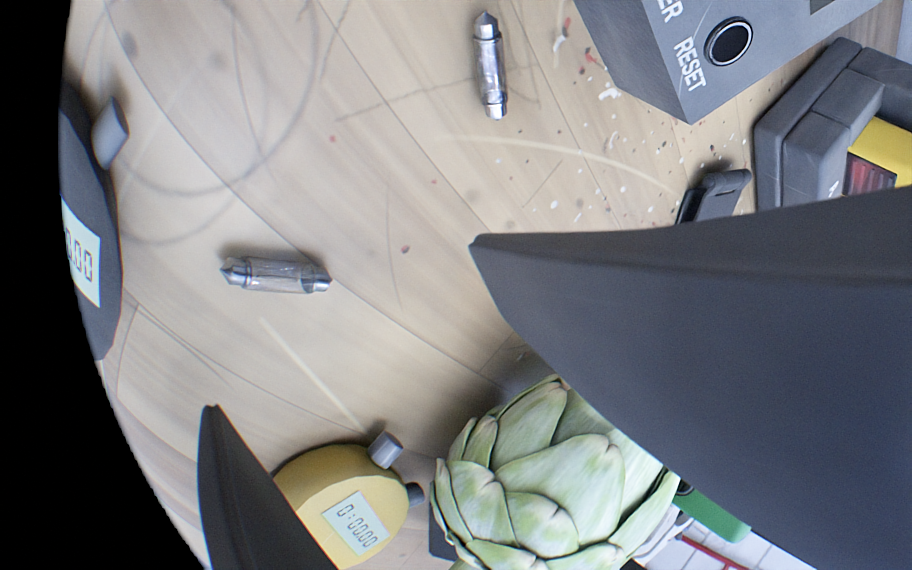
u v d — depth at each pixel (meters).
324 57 0.099
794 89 0.323
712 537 1.610
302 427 0.116
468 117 0.144
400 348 0.148
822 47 0.353
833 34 0.359
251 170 0.089
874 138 0.327
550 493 0.151
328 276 0.110
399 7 0.112
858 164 0.329
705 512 0.236
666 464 0.059
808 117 0.308
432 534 0.184
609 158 0.212
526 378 0.218
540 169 0.180
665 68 0.161
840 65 0.338
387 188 0.127
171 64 0.063
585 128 0.192
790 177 0.314
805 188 0.313
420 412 0.164
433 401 0.169
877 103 0.329
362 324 0.132
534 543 0.142
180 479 0.060
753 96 0.298
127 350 0.051
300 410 0.114
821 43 0.348
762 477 0.050
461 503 0.146
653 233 0.050
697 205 0.290
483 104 0.141
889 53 0.497
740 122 0.298
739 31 0.168
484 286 0.175
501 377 0.202
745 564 1.549
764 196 0.346
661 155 0.244
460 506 0.145
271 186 0.095
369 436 0.143
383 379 0.144
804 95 0.319
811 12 0.187
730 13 0.163
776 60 0.193
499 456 0.160
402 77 0.120
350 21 0.101
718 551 1.578
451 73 0.133
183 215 0.073
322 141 0.105
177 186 0.071
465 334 0.174
